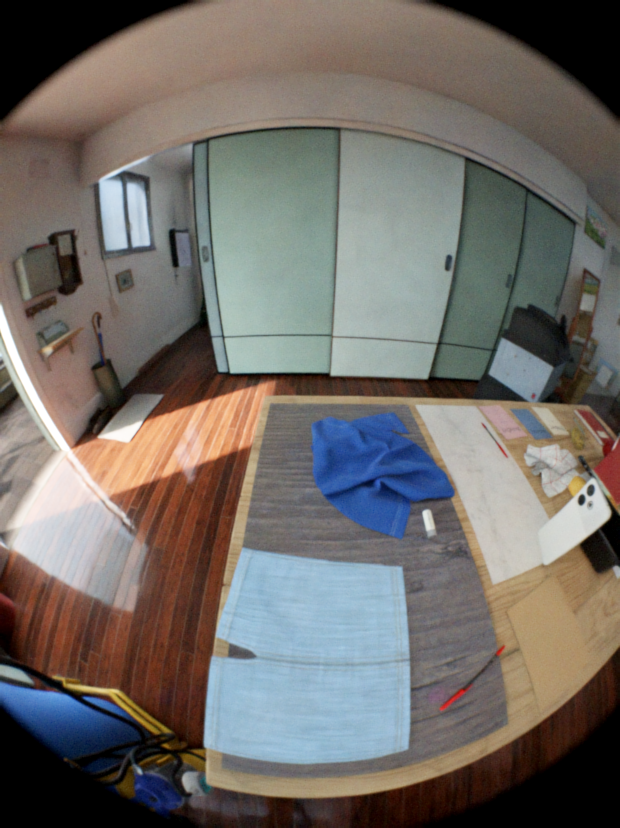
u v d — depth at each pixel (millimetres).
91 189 981
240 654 202
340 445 476
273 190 1270
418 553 316
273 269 1656
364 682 174
